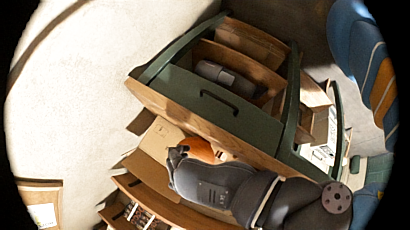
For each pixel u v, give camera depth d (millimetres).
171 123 421
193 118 275
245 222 63
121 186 410
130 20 214
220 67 510
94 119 280
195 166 124
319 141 570
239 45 580
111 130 386
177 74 352
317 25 284
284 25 457
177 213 476
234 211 77
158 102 286
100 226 389
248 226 67
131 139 562
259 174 91
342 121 325
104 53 211
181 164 132
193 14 435
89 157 293
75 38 102
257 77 486
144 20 256
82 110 219
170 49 386
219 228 470
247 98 669
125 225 388
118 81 319
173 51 382
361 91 126
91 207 310
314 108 586
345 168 655
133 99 442
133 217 408
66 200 140
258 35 521
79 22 85
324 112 610
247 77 524
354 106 368
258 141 292
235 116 313
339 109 369
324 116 598
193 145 283
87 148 276
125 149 540
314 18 263
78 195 223
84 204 255
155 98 289
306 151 754
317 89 466
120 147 489
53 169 113
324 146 500
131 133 540
